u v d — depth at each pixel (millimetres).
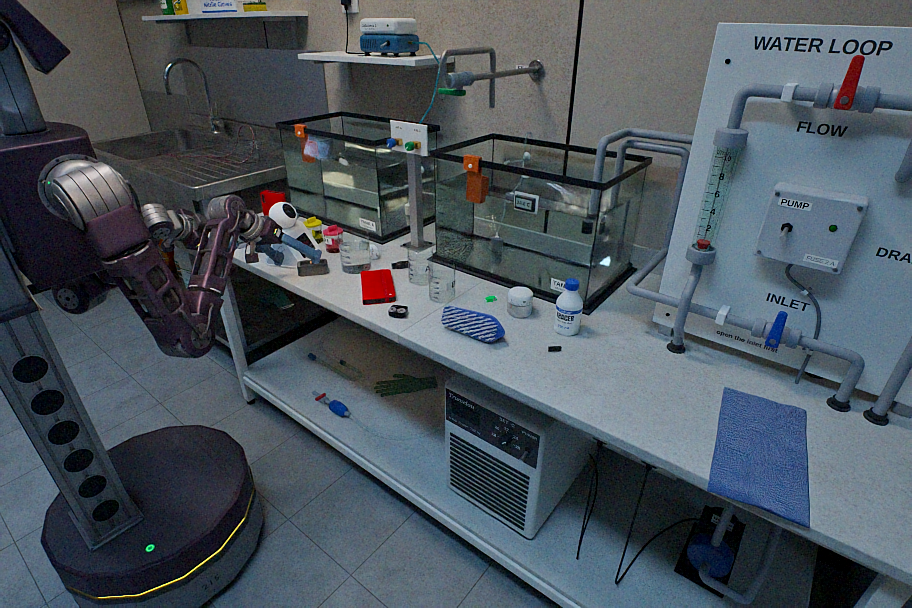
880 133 772
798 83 813
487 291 1343
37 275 919
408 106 1776
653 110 1276
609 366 1053
